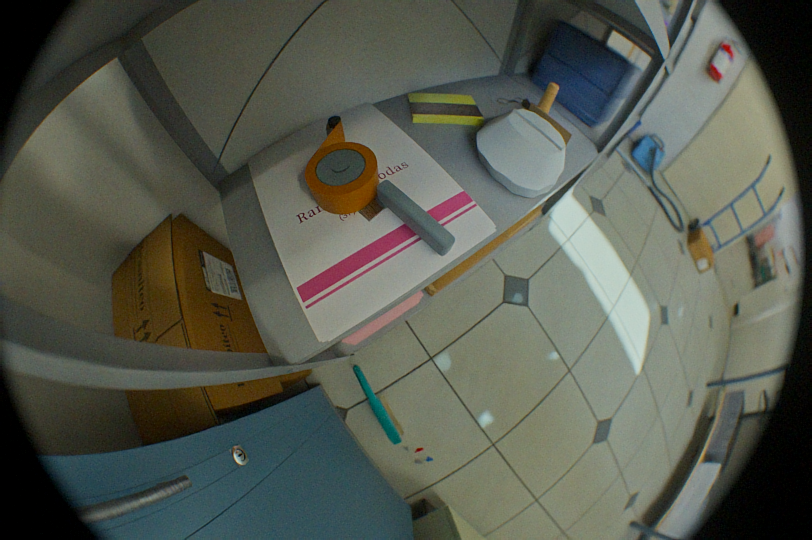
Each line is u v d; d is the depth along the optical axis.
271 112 0.363
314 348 0.283
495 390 0.653
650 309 0.717
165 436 0.184
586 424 0.558
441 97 0.469
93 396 0.131
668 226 0.924
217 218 0.473
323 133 0.424
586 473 0.456
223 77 0.246
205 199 0.410
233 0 0.144
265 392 0.377
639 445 0.440
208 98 0.257
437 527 0.333
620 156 1.155
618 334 0.690
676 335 0.635
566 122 0.493
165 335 0.257
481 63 0.515
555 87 0.309
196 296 0.322
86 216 0.179
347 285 0.305
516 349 0.703
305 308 0.293
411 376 0.681
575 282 0.791
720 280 0.719
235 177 0.402
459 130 0.443
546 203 0.765
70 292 0.167
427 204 0.353
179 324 0.267
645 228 0.906
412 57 0.417
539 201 0.375
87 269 0.226
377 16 0.293
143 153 0.229
